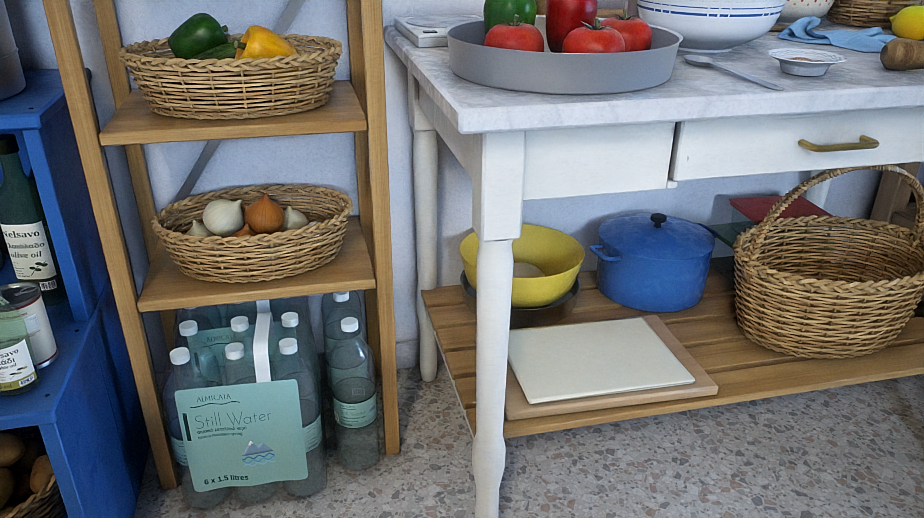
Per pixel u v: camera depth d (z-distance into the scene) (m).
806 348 1.333
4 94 1.057
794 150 0.993
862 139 1.005
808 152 1.000
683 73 0.998
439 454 1.458
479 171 0.907
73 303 1.135
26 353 0.962
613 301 1.525
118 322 1.325
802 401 1.627
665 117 0.873
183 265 1.246
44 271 1.158
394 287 1.636
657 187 0.976
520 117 0.829
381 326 1.314
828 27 1.402
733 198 1.627
